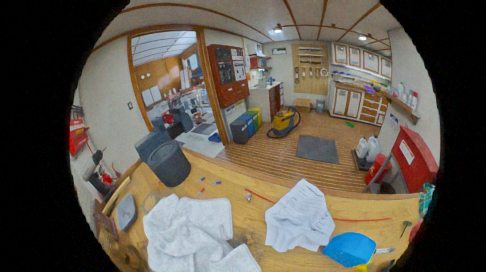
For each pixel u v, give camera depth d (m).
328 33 1.223
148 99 3.082
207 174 0.298
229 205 0.214
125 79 0.416
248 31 1.490
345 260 0.057
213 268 0.081
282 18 0.972
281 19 1.008
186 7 0.379
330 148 1.543
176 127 0.425
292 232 0.147
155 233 0.113
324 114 2.601
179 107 0.393
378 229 0.077
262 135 2.112
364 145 1.101
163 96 3.785
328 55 1.941
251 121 2.023
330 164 1.297
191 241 0.113
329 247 0.092
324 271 0.069
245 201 0.222
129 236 0.086
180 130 0.447
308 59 2.259
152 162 0.216
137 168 0.340
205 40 1.067
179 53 3.562
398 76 0.356
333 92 2.114
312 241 0.117
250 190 0.245
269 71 2.946
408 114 0.333
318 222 0.141
